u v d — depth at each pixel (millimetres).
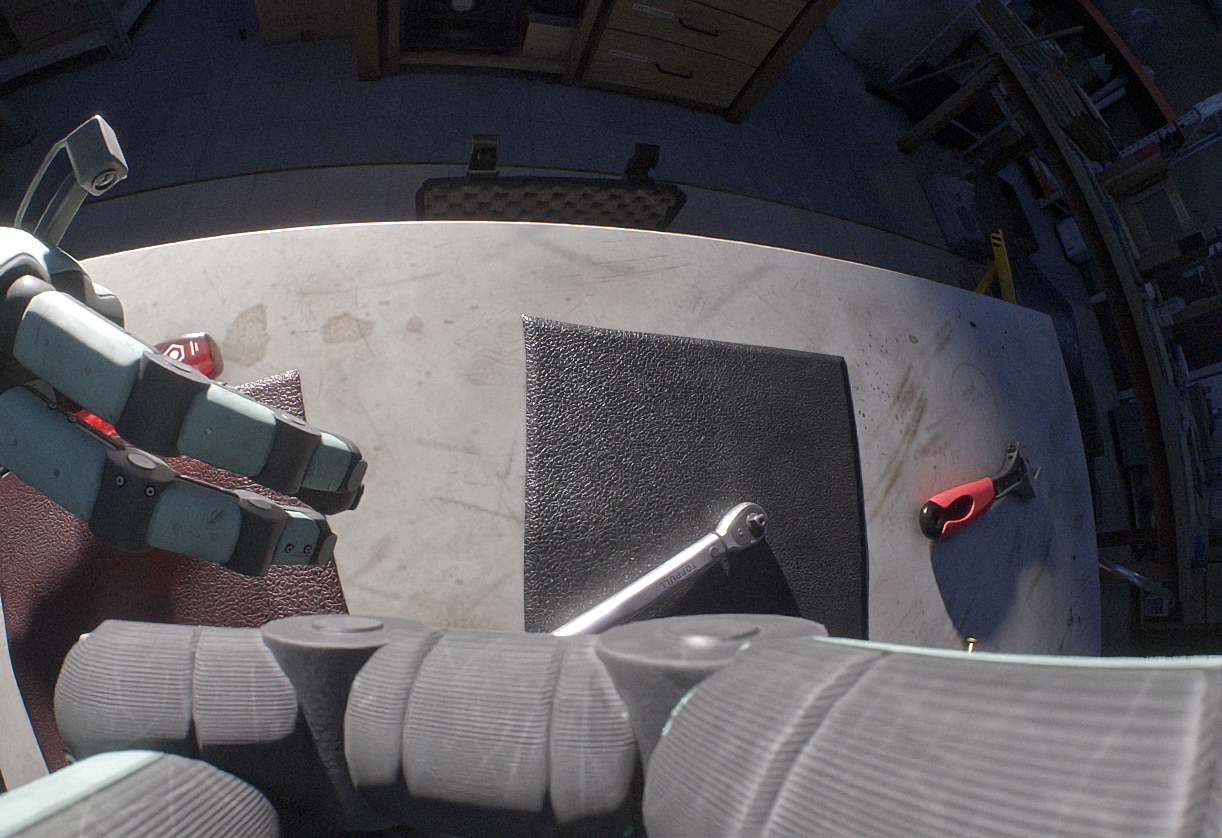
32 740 110
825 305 349
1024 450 404
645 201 868
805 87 1844
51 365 72
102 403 81
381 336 235
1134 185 1119
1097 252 1223
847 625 298
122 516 86
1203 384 2019
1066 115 1158
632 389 277
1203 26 1111
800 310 338
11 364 70
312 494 170
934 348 393
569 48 1247
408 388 236
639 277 295
